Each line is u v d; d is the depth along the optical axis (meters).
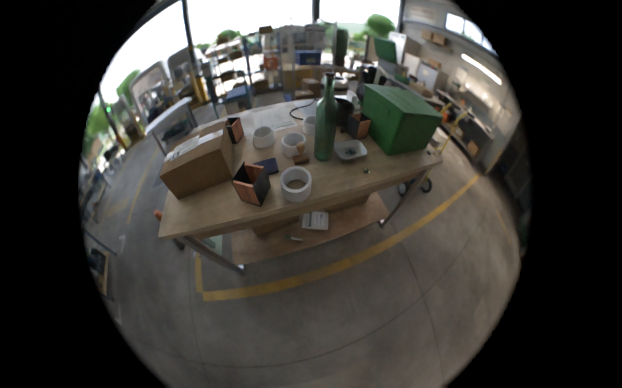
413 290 0.957
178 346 0.563
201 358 0.571
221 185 0.511
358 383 0.531
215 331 0.771
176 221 0.416
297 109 0.844
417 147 0.628
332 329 0.856
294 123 0.741
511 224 0.992
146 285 0.818
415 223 1.343
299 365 0.676
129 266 0.854
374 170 0.553
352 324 0.867
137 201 1.463
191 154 0.410
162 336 0.552
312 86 2.390
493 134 1.364
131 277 0.785
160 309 0.728
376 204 1.261
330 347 0.766
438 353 0.485
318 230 1.134
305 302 0.989
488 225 1.165
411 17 2.060
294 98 2.115
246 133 0.703
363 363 0.648
